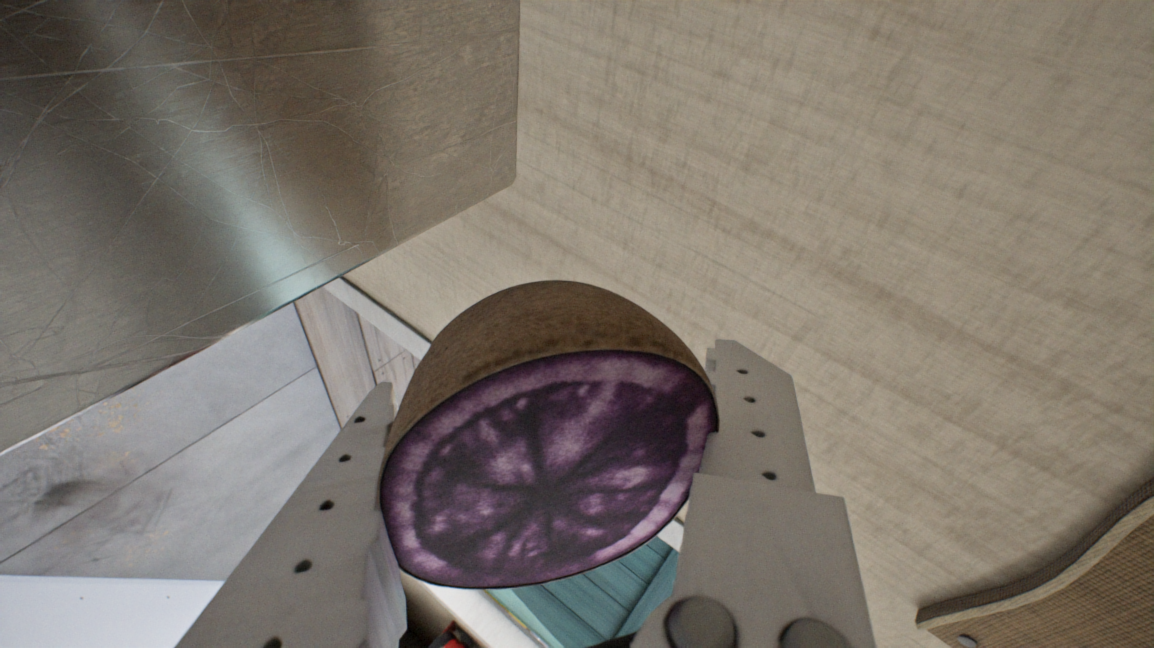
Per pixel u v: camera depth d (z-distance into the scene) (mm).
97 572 1226
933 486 373
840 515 59
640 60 332
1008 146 248
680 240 388
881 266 313
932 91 254
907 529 408
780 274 355
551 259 484
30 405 132
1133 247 242
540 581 100
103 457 1100
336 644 56
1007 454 329
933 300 305
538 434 75
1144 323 255
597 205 417
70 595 1122
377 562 70
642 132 359
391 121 174
